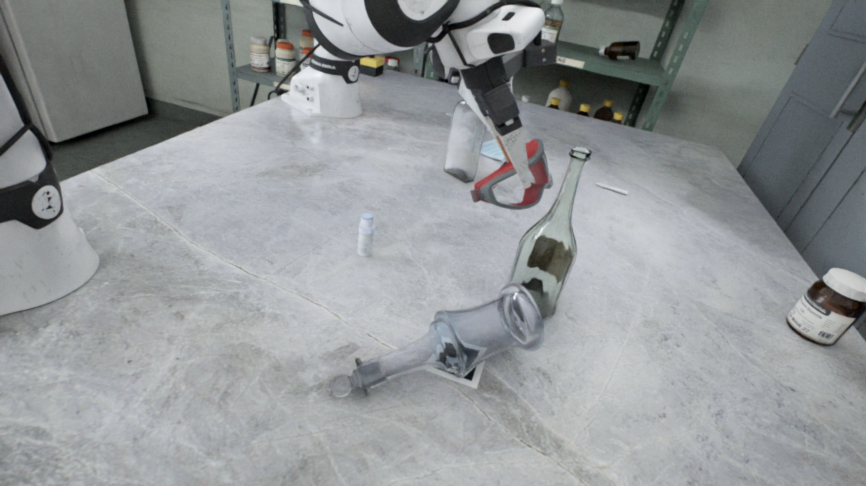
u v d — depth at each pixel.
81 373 0.443
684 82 1.859
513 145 0.582
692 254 0.845
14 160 0.444
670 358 0.597
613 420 0.498
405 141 1.087
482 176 0.988
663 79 1.523
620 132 1.446
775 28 1.689
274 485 0.385
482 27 0.493
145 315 0.516
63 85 2.080
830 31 1.200
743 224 0.997
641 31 1.807
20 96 0.422
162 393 0.439
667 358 0.596
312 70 1.112
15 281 0.481
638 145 1.360
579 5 1.818
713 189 1.149
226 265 0.610
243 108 2.490
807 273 0.854
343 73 1.094
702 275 0.787
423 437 0.444
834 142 1.060
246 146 0.925
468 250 0.735
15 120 0.438
